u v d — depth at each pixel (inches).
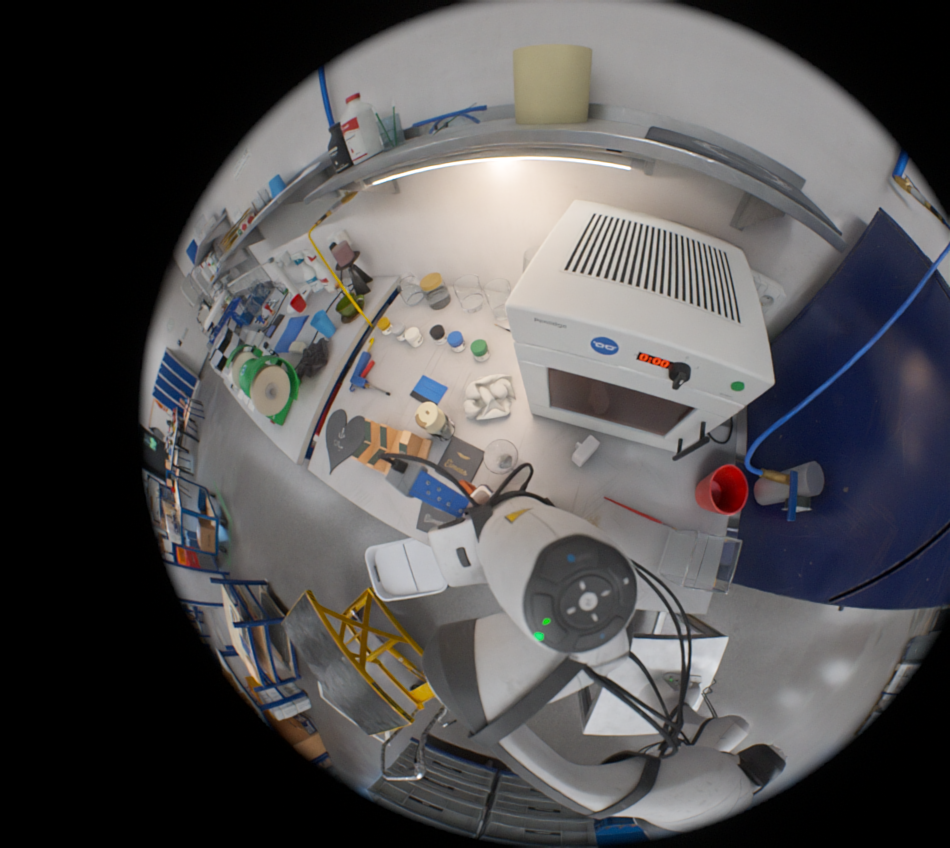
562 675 4.83
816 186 7.82
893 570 3.88
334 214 18.89
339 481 21.54
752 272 17.89
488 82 7.26
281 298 31.94
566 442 24.13
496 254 25.62
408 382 25.92
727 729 7.88
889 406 7.06
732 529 41.36
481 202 19.31
